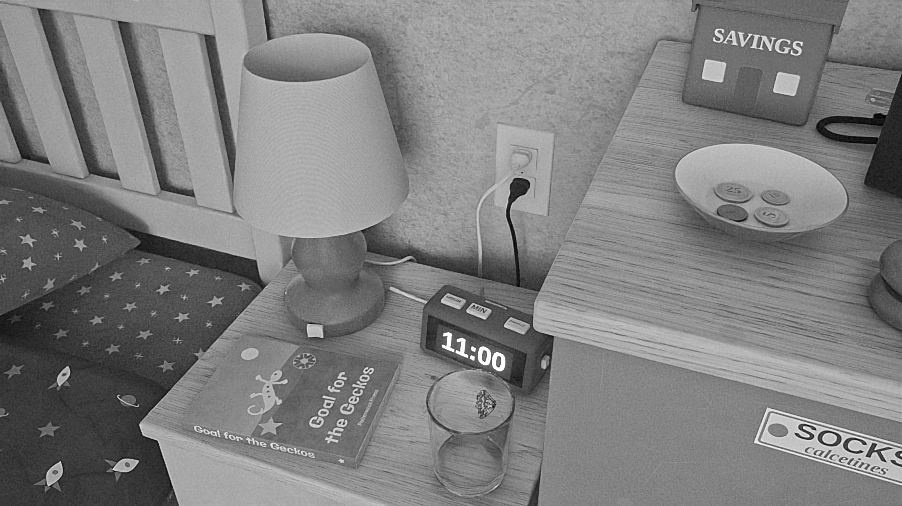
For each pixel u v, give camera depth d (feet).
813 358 1.368
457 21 2.868
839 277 1.552
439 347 2.850
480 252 3.187
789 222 1.661
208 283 3.589
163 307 3.470
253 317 3.085
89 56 3.397
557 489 1.825
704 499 1.669
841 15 1.904
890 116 1.700
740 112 2.117
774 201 1.719
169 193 3.763
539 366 2.719
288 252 3.641
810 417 1.451
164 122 3.683
